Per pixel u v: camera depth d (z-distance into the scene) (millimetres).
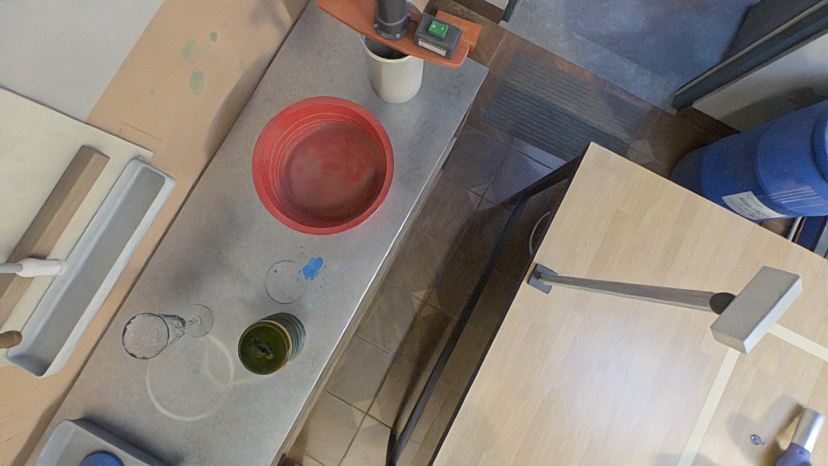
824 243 1278
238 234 744
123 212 583
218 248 741
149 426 708
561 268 880
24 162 432
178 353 722
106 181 548
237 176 755
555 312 870
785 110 1368
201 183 753
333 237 745
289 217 659
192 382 717
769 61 1248
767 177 1202
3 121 393
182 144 675
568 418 848
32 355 561
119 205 584
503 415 848
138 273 744
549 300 873
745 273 882
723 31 1716
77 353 698
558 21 1716
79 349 698
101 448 701
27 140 423
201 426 709
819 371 861
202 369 719
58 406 724
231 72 698
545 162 1653
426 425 1544
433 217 1627
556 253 883
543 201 1636
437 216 1627
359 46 783
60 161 470
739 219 894
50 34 404
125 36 480
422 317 1586
